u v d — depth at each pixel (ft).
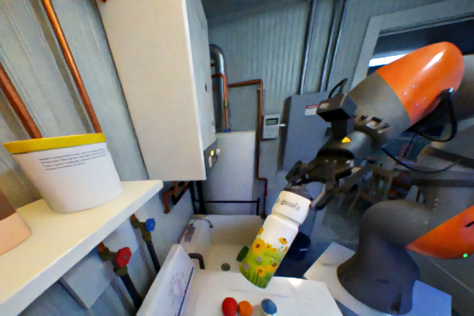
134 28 1.412
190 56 1.441
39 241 0.562
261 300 1.862
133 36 1.441
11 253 0.515
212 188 4.000
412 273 1.741
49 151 0.617
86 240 0.556
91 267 1.262
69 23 1.173
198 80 1.683
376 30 3.303
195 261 3.052
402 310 1.867
